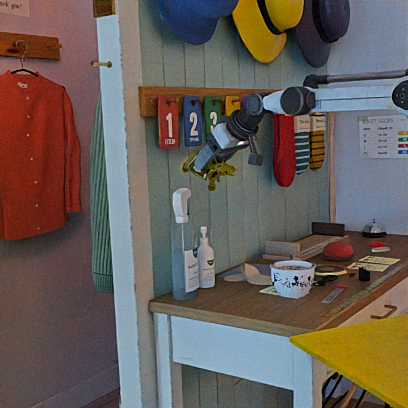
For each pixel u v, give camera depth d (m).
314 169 2.131
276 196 2.020
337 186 2.326
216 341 1.433
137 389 1.518
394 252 1.912
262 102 1.281
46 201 2.568
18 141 2.425
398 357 1.055
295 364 1.309
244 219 1.868
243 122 1.329
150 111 1.455
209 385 1.763
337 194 2.331
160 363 1.530
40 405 2.658
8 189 2.388
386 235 2.151
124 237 1.468
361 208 2.285
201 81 1.654
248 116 1.315
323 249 1.873
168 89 1.504
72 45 2.712
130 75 1.421
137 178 1.459
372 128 2.217
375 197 2.249
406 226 2.200
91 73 2.812
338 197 2.331
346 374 1.007
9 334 2.525
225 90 1.704
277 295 1.506
